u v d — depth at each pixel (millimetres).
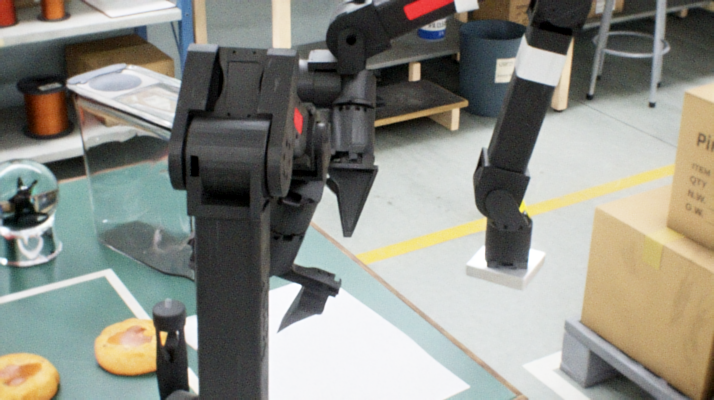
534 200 3308
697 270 2082
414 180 3425
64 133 3347
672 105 4052
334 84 1295
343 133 1289
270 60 820
